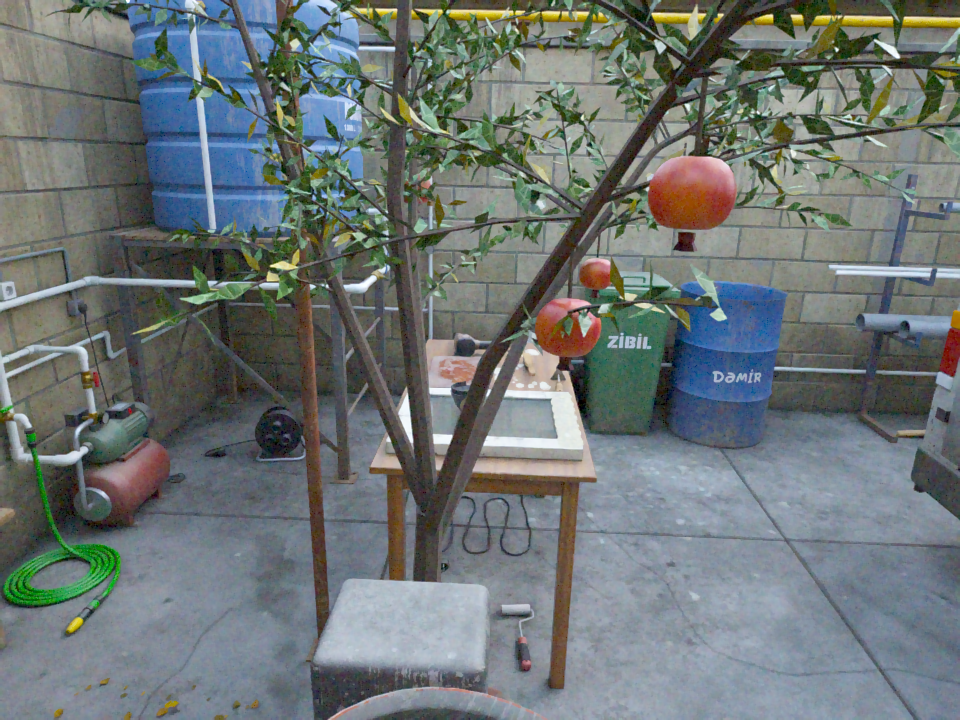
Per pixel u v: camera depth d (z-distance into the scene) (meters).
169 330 3.648
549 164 3.887
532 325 0.852
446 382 2.340
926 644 2.200
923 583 2.524
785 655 2.137
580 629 2.233
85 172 2.876
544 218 0.755
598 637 2.197
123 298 2.979
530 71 3.736
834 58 0.586
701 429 3.697
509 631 2.215
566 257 0.817
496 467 1.746
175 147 2.804
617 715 1.889
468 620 0.919
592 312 0.778
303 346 1.770
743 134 3.790
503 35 1.255
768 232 3.954
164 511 2.905
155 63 0.948
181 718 1.846
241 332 4.296
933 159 3.786
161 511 2.906
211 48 2.645
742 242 3.978
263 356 4.339
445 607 0.945
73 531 2.736
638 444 3.713
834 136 0.575
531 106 3.792
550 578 2.502
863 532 2.871
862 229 3.929
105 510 2.641
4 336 2.446
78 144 2.824
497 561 2.600
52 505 2.740
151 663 2.042
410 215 1.520
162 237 2.890
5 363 2.405
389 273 4.136
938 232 3.915
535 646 2.150
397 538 1.840
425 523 1.339
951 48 3.580
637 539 2.776
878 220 3.903
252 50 1.272
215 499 3.015
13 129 2.453
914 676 2.060
